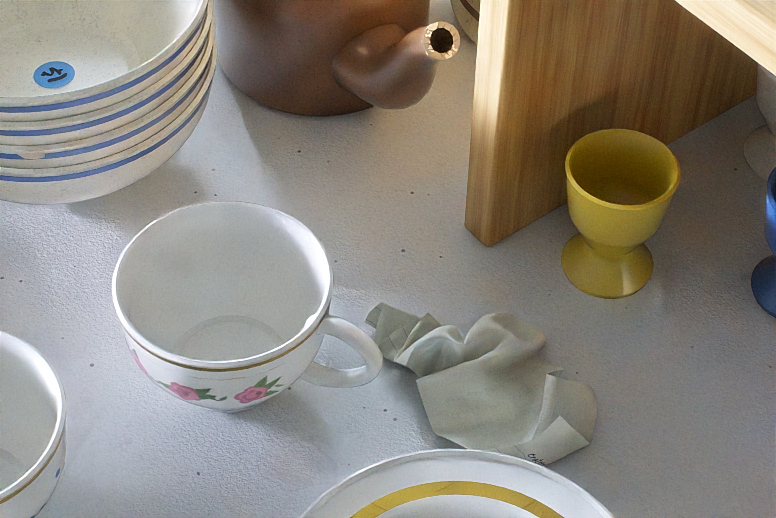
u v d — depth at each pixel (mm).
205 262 731
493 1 681
